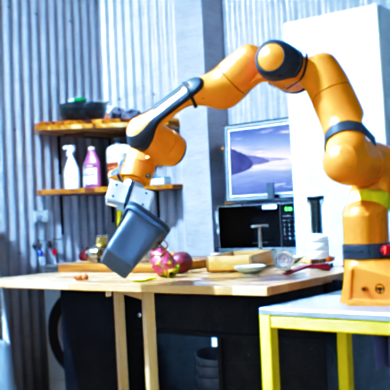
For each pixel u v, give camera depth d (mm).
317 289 2117
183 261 2395
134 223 1921
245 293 1861
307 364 2139
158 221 1926
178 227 4778
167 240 4851
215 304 2333
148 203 2048
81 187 4987
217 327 2329
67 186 4552
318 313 1672
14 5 4607
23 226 4560
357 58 3485
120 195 2048
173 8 4821
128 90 5040
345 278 1780
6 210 4472
